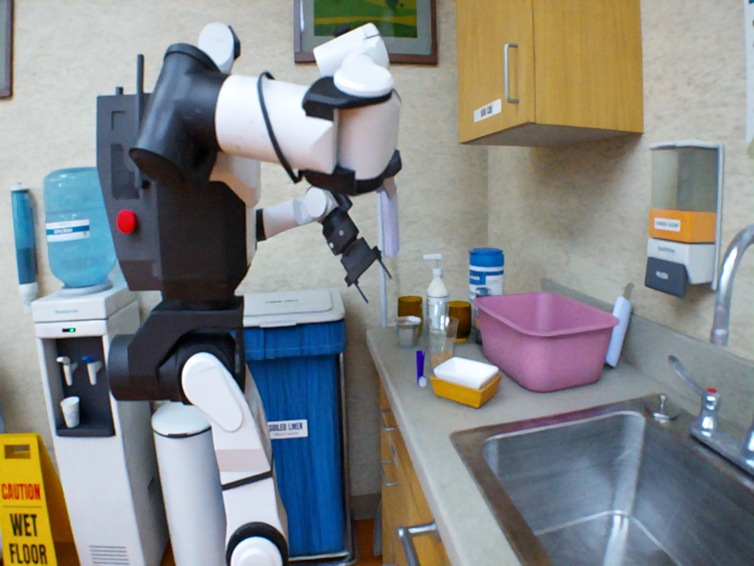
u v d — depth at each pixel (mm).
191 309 793
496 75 1023
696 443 636
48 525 1377
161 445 1546
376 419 1983
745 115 642
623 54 894
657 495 699
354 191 583
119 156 701
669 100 834
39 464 1391
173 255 728
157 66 1639
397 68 1786
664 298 893
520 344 890
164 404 1695
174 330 785
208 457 1593
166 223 710
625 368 972
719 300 488
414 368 1054
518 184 1616
